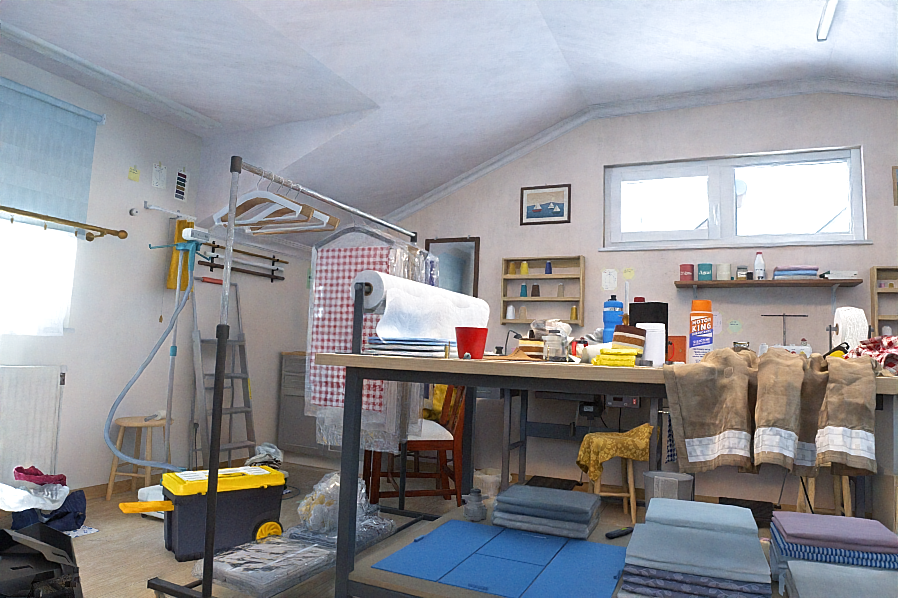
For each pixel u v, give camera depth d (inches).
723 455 46.58
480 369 59.44
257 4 93.94
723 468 143.05
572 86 150.91
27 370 109.86
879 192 134.88
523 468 158.56
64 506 102.82
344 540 66.92
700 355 84.06
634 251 157.72
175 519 94.20
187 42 105.43
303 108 134.53
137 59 112.26
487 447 169.18
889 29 113.82
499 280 173.04
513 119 157.18
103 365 129.91
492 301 173.27
